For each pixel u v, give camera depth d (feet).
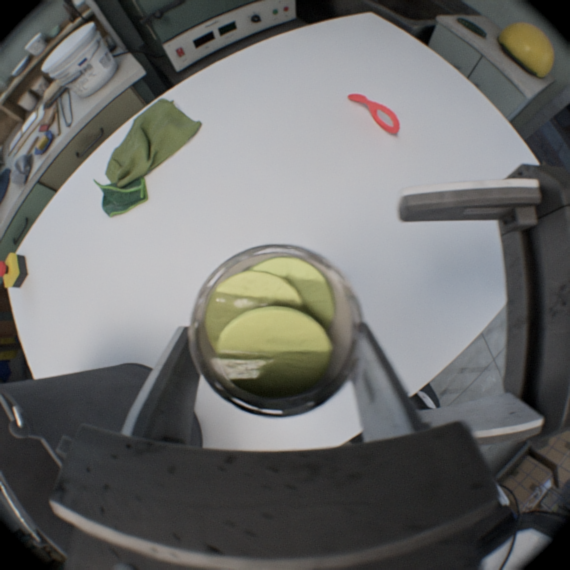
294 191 1.258
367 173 1.240
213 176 1.300
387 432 0.196
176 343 0.290
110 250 1.315
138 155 1.254
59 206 1.399
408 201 0.261
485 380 3.486
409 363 1.142
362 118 1.272
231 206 1.275
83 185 1.389
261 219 1.257
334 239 1.222
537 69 0.958
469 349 3.577
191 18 1.491
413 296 1.170
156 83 3.298
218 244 1.262
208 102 1.360
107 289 1.295
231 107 1.340
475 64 1.364
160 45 1.687
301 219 1.242
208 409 1.193
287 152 1.281
